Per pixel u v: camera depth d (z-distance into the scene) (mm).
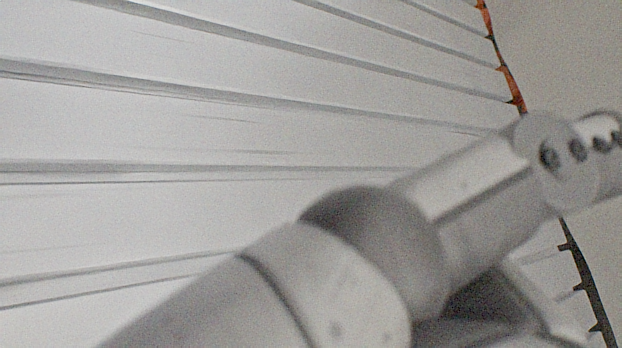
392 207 58
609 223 527
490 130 514
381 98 374
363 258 53
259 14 309
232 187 246
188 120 242
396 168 364
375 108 364
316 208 61
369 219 56
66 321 174
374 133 351
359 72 366
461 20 552
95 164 204
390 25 428
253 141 267
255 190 256
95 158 202
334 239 54
